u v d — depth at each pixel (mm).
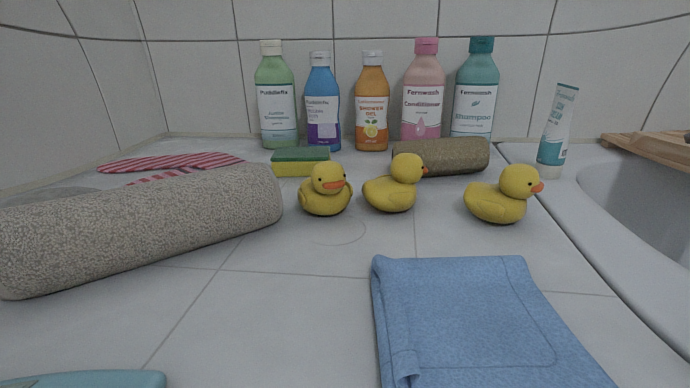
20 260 308
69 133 617
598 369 240
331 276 351
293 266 367
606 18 660
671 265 366
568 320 295
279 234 426
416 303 300
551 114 556
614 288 336
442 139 566
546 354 253
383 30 706
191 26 747
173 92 811
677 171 671
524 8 664
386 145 714
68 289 343
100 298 329
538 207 480
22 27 575
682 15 658
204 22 740
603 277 351
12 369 274
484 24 681
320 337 282
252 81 779
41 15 597
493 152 696
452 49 706
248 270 362
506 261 332
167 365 261
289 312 307
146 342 280
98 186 570
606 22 662
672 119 717
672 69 687
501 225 438
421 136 674
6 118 546
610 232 420
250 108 805
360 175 598
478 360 248
